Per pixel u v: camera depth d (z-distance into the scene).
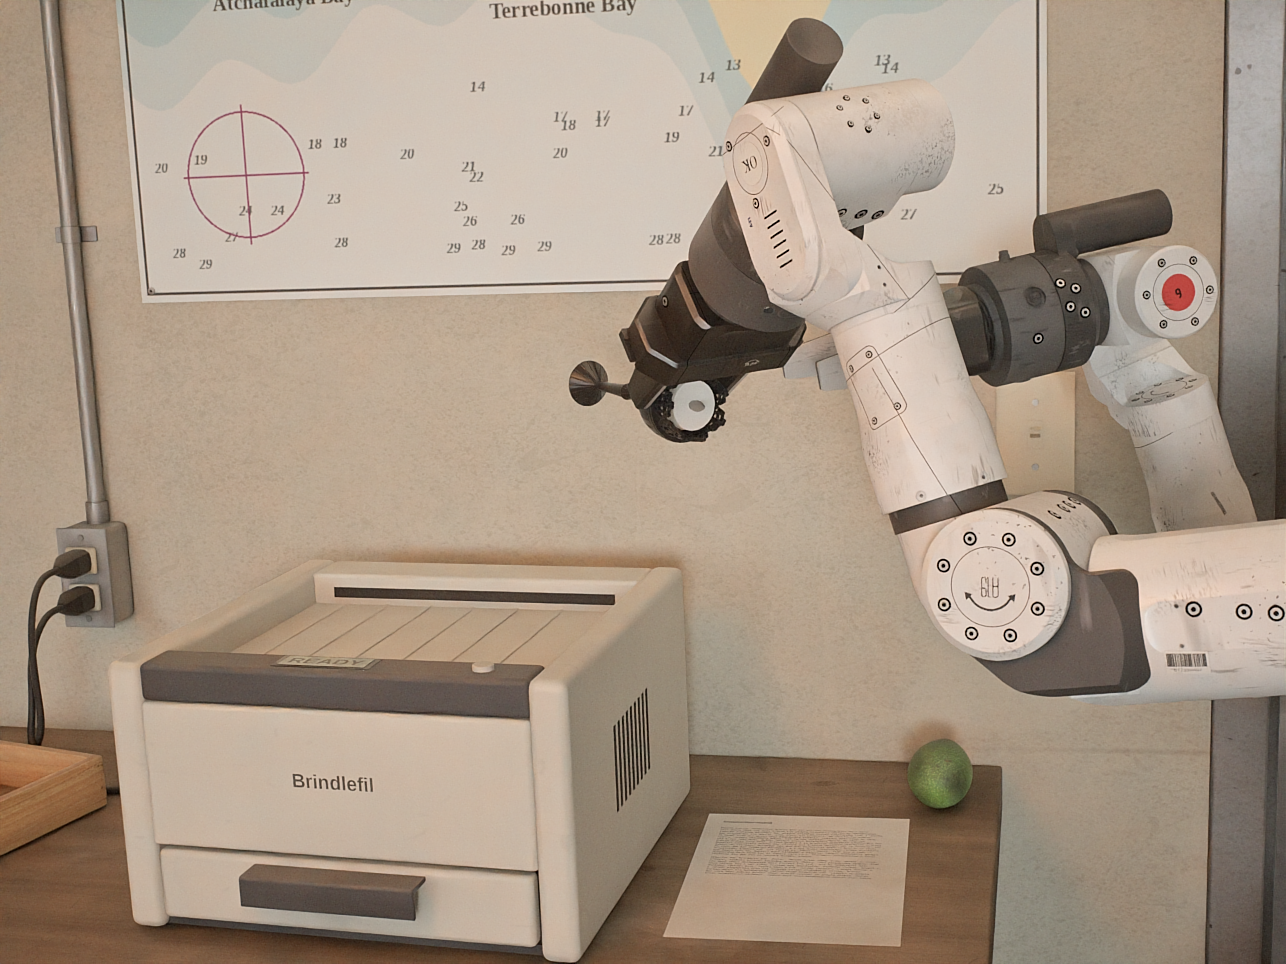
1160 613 0.853
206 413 1.758
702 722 1.698
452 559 1.726
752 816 1.529
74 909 1.388
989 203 1.540
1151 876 1.624
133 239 1.741
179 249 1.727
